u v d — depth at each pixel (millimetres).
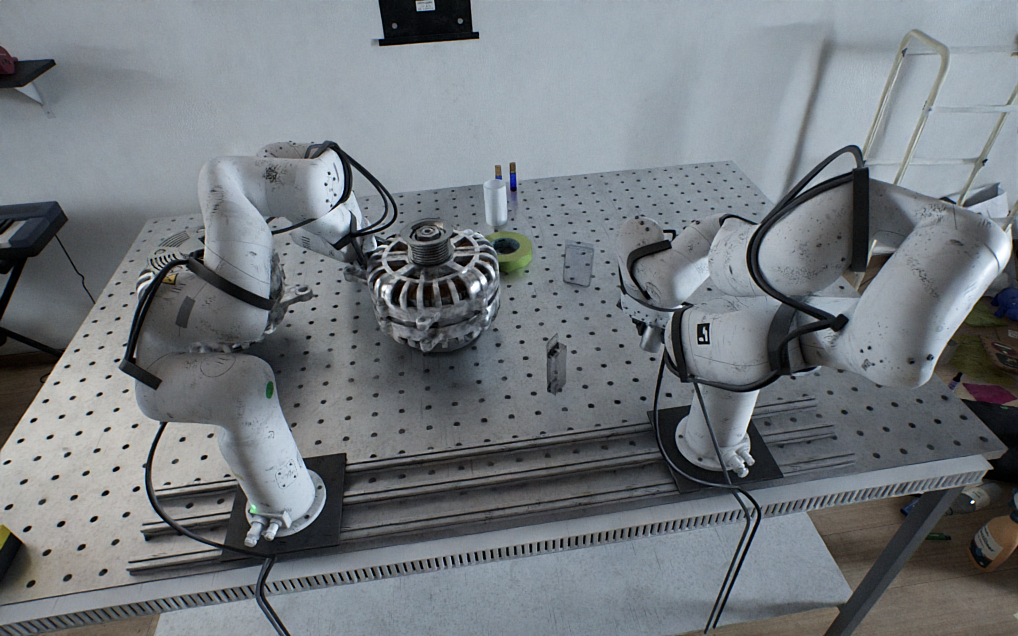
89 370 1271
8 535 938
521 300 1409
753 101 2363
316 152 935
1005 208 2760
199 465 1073
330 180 881
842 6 2177
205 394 757
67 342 2607
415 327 1181
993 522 1744
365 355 1282
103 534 972
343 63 2053
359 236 1129
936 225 574
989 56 2389
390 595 1569
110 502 1018
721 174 1861
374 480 1048
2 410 2429
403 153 2291
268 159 854
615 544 1661
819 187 625
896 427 1091
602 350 1272
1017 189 2845
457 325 1181
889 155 2617
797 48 2252
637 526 964
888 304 551
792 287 629
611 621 1502
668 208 1711
